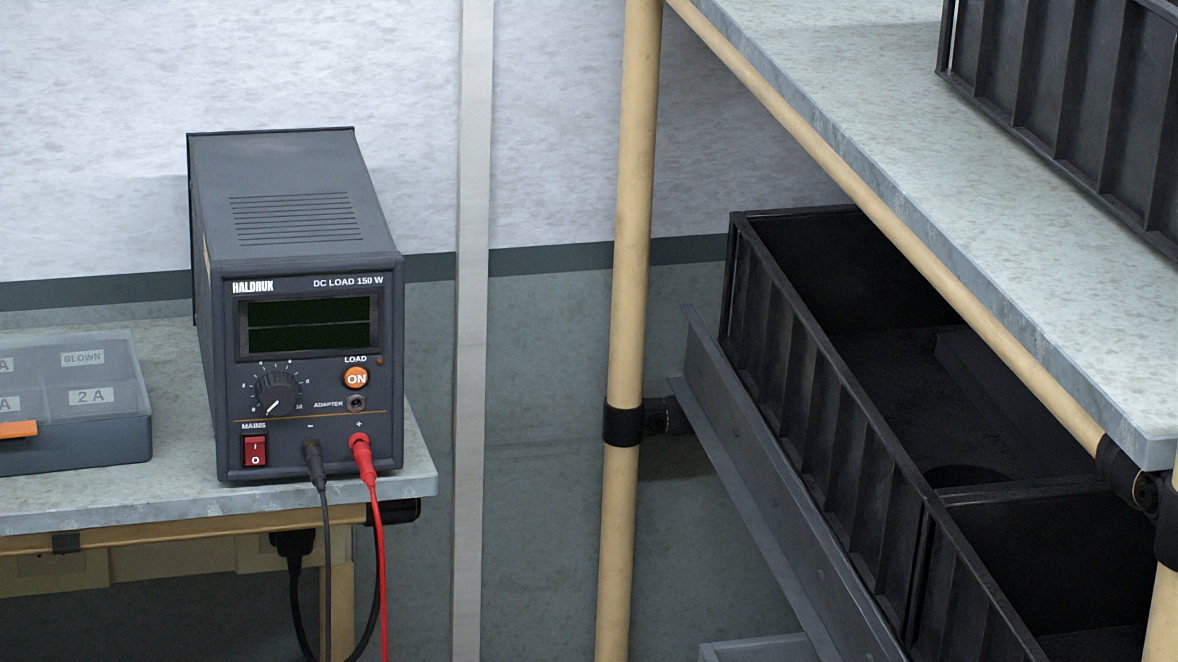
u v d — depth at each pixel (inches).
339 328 58.98
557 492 76.79
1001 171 48.86
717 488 78.33
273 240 59.48
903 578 58.88
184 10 66.64
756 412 66.99
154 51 66.93
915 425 67.83
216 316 58.02
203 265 62.55
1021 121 50.18
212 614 75.44
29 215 68.09
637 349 71.89
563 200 72.28
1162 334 41.82
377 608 73.03
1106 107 46.71
